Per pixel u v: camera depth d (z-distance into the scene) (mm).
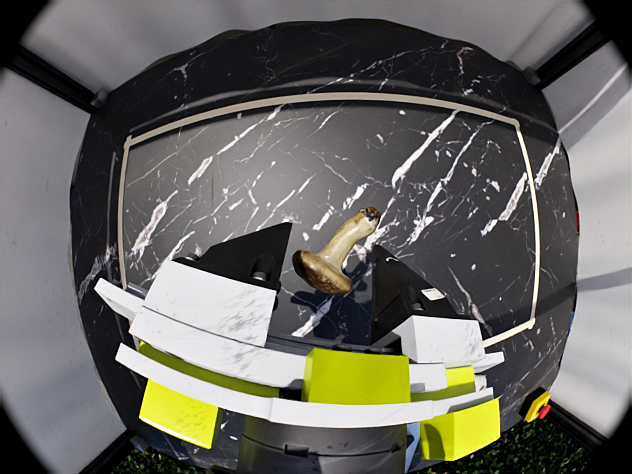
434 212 280
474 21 211
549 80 221
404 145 283
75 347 249
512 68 280
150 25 189
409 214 281
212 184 288
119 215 292
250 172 287
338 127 285
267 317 65
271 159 287
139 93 298
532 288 272
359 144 284
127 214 292
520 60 256
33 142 139
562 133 260
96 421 204
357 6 256
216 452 280
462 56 283
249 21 267
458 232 279
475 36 256
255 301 68
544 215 274
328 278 117
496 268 276
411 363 68
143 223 290
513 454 554
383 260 120
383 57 286
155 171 291
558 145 273
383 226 282
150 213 290
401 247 281
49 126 174
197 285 66
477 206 279
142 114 296
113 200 293
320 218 284
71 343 242
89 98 262
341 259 130
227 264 80
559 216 272
